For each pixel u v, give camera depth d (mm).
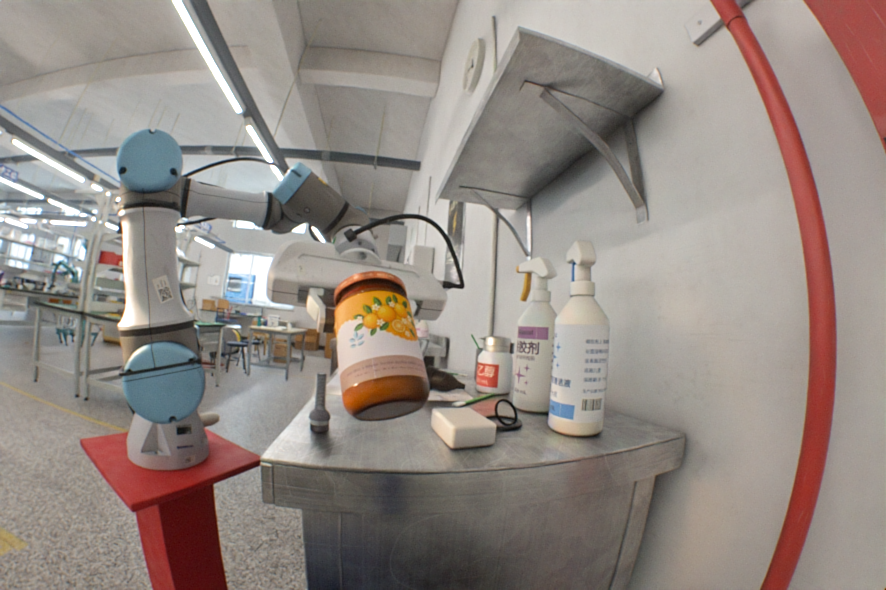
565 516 258
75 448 1006
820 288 144
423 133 5002
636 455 267
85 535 548
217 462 353
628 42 430
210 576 304
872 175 115
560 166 651
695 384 304
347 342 224
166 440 302
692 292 329
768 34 186
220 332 3189
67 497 663
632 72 352
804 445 133
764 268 232
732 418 243
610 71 358
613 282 490
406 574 221
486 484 236
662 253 386
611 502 269
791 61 170
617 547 263
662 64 361
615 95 403
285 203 389
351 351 218
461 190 828
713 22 246
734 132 261
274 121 4894
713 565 197
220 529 923
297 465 211
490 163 676
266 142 2341
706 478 252
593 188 561
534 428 348
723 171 283
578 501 263
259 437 2003
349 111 4706
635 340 423
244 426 2145
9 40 1470
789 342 196
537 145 582
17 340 2214
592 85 394
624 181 433
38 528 434
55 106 3137
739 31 189
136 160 228
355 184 7643
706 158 307
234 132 5135
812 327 148
